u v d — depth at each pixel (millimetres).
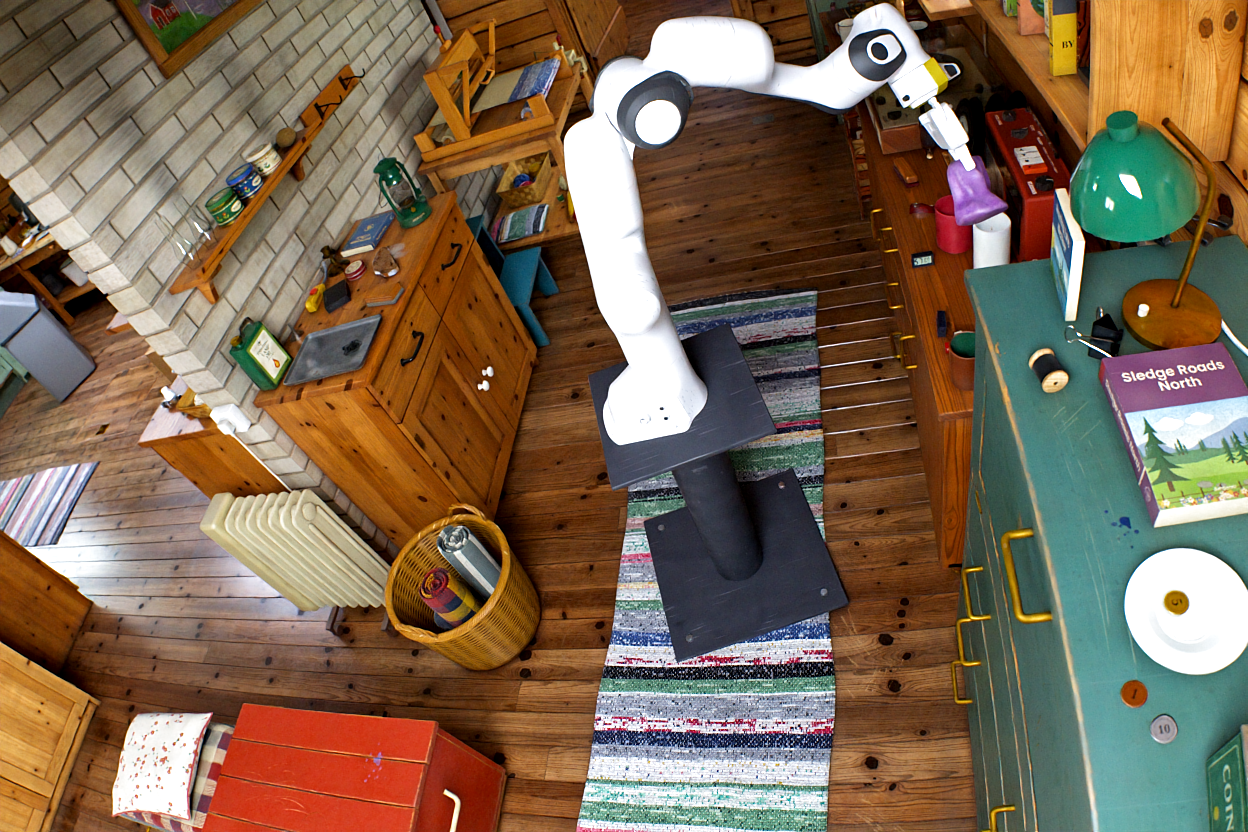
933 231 1529
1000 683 1018
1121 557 603
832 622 1817
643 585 2079
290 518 1925
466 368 2292
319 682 2234
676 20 1010
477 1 3864
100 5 1461
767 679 1775
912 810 1453
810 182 3069
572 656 2011
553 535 2311
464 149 2813
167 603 2741
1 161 1299
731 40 1009
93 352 4872
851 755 1584
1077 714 537
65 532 3405
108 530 3251
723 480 1667
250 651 2419
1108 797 483
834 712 1660
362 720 1609
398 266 2108
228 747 1674
